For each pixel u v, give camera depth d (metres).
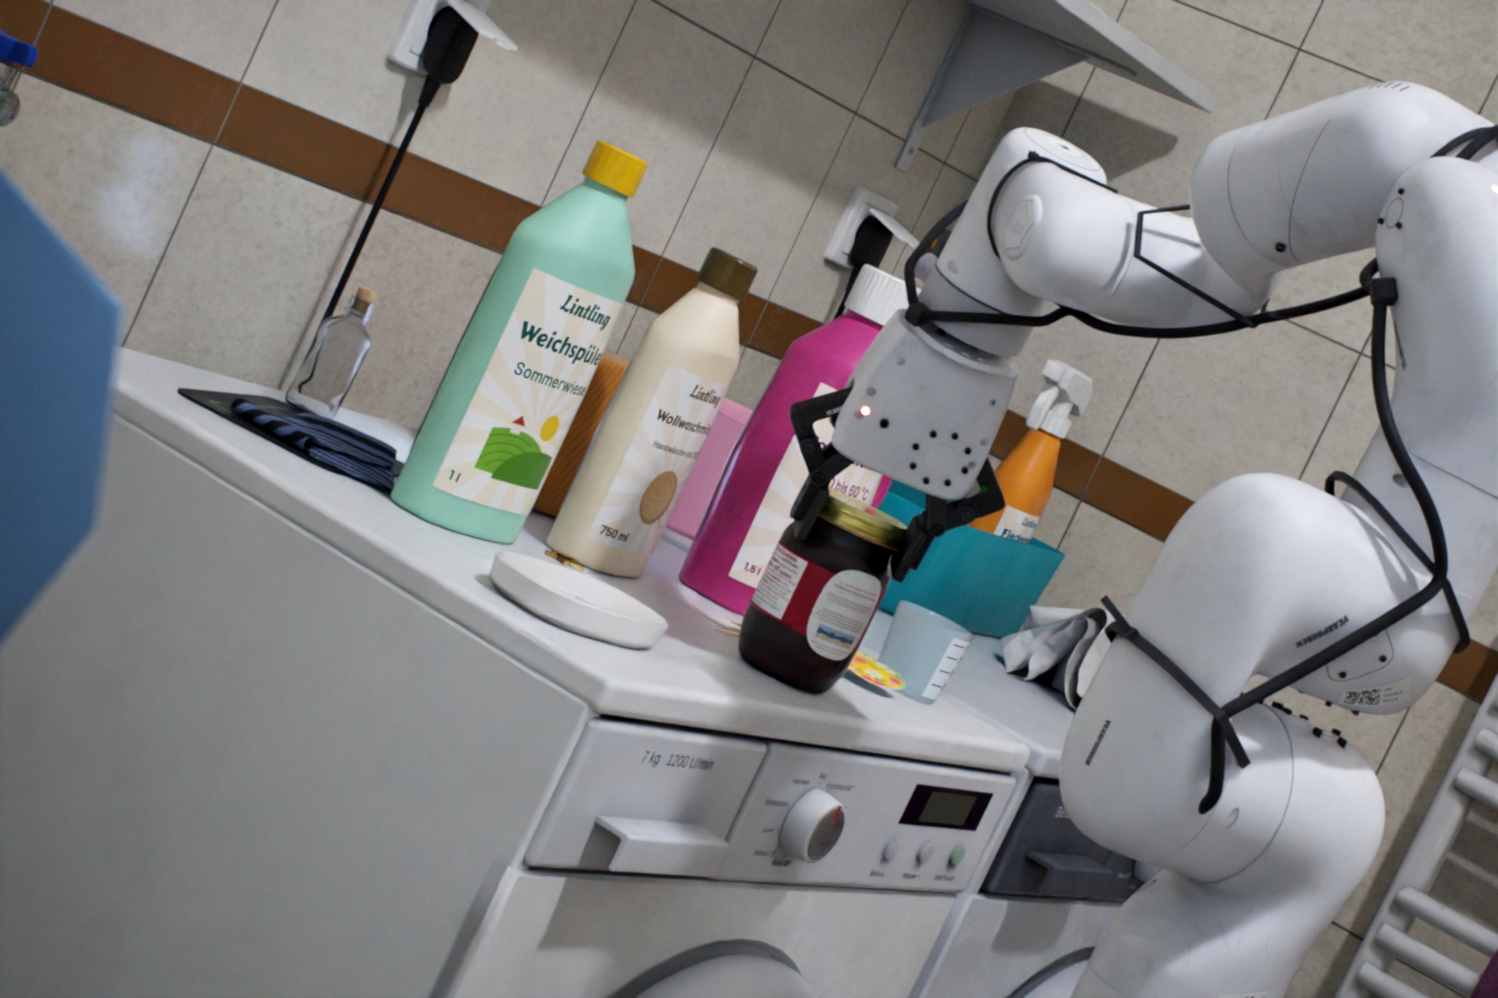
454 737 1.716
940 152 2.953
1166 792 1.366
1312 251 1.589
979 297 1.817
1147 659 1.386
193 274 2.171
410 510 1.902
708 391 2.042
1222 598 1.362
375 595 1.760
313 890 1.751
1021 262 1.733
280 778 1.775
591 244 1.897
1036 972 2.391
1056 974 2.408
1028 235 1.726
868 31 2.753
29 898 1.861
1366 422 2.783
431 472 1.897
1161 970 1.424
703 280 2.035
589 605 1.742
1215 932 1.426
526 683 1.696
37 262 0.116
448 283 2.415
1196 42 2.928
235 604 1.812
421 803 1.721
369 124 2.255
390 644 1.749
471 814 1.702
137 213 2.099
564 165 2.471
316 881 1.751
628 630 1.770
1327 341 2.814
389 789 1.734
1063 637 2.545
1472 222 1.391
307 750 1.768
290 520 1.802
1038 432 2.763
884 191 2.899
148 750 1.830
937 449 1.871
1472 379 1.383
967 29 2.884
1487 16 2.782
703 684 1.787
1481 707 2.613
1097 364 2.931
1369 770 1.450
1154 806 1.369
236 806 1.789
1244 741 1.389
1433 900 2.602
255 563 1.809
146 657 1.842
